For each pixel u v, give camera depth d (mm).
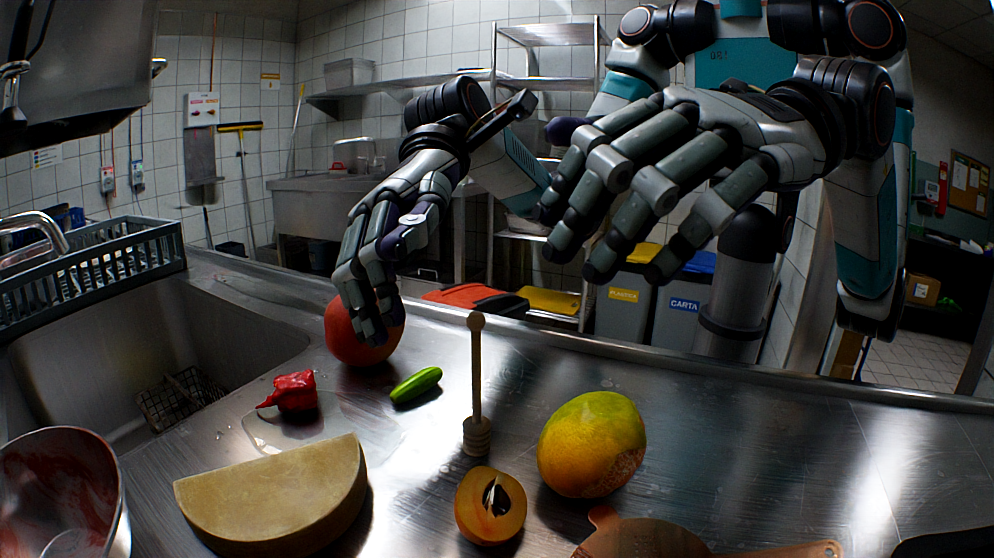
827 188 258
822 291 1196
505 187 497
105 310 505
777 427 289
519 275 2629
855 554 145
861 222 242
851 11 271
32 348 353
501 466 271
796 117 165
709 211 141
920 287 2061
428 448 287
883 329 328
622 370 396
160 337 627
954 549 92
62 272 570
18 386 292
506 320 474
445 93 364
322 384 357
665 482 248
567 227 176
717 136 147
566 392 361
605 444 212
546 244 183
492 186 493
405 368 394
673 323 1915
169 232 633
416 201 271
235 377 605
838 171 231
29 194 1209
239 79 2556
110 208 1830
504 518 206
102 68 644
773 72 404
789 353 1324
